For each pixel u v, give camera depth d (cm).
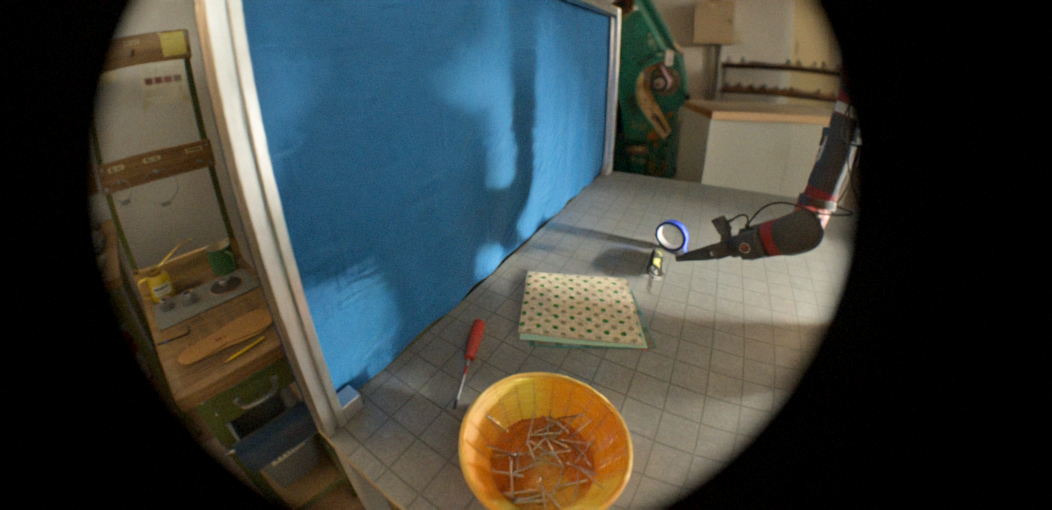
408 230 66.9
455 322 78.0
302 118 46.4
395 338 67.8
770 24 317.3
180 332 77.4
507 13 84.4
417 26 61.0
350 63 51.3
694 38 359.3
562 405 53.1
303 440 79.8
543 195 120.8
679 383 57.3
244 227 40.9
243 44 34.6
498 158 91.0
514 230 105.7
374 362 63.6
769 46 324.4
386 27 55.4
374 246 60.1
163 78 142.1
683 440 46.6
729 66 308.2
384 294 63.6
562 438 49.6
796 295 74.3
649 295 82.4
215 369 67.0
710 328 69.3
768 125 163.4
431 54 65.1
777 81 328.8
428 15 62.9
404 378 63.4
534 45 98.4
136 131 136.3
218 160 168.9
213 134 165.0
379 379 63.2
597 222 123.0
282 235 41.7
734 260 92.9
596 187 157.0
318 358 48.1
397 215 63.8
